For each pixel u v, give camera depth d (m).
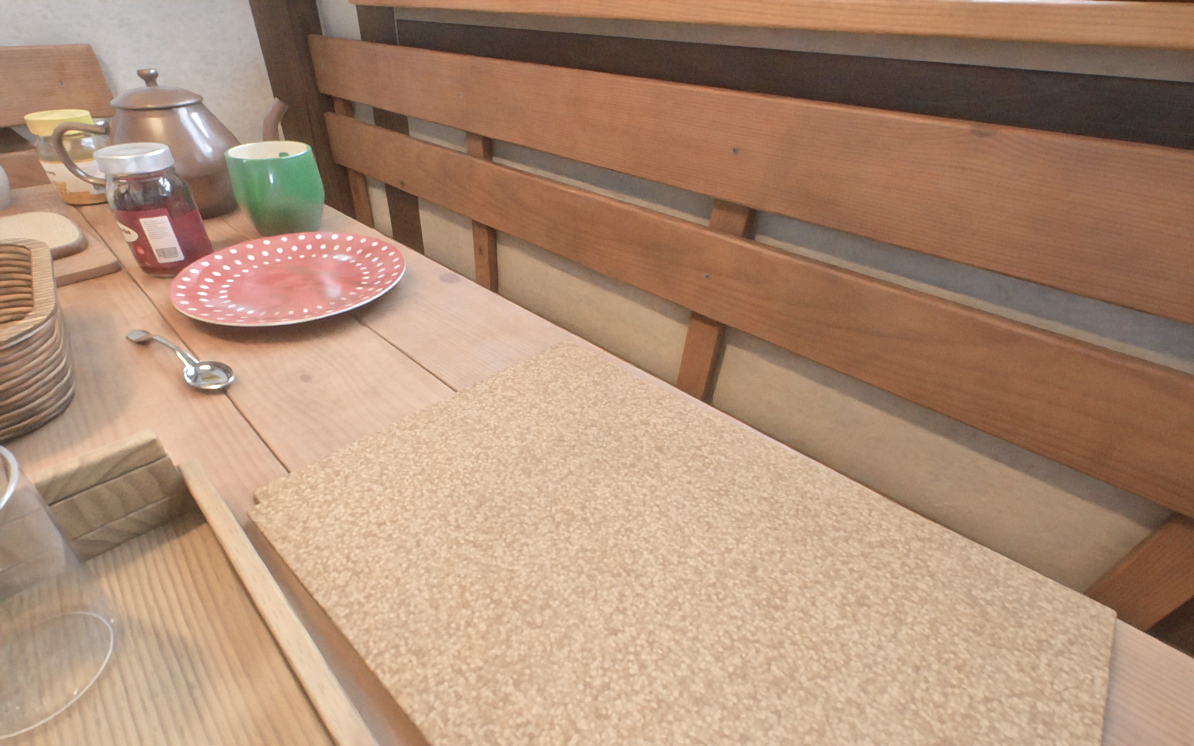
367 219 1.429
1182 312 0.418
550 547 0.266
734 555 0.264
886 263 0.594
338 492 0.293
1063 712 0.208
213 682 0.212
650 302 0.863
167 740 0.196
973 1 0.400
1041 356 0.493
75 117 0.642
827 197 0.567
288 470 0.318
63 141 0.613
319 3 1.196
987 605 0.244
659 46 0.676
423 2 0.825
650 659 0.222
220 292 0.480
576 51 0.766
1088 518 0.557
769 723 0.203
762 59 0.597
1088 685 0.216
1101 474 0.497
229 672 0.216
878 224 0.544
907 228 0.527
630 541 0.270
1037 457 0.567
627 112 0.698
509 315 0.471
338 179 1.401
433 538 0.269
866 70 0.534
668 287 0.768
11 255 0.408
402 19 1.014
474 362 0.411
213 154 0.611
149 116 0.578
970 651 0.227
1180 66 0.398
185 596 0.242
